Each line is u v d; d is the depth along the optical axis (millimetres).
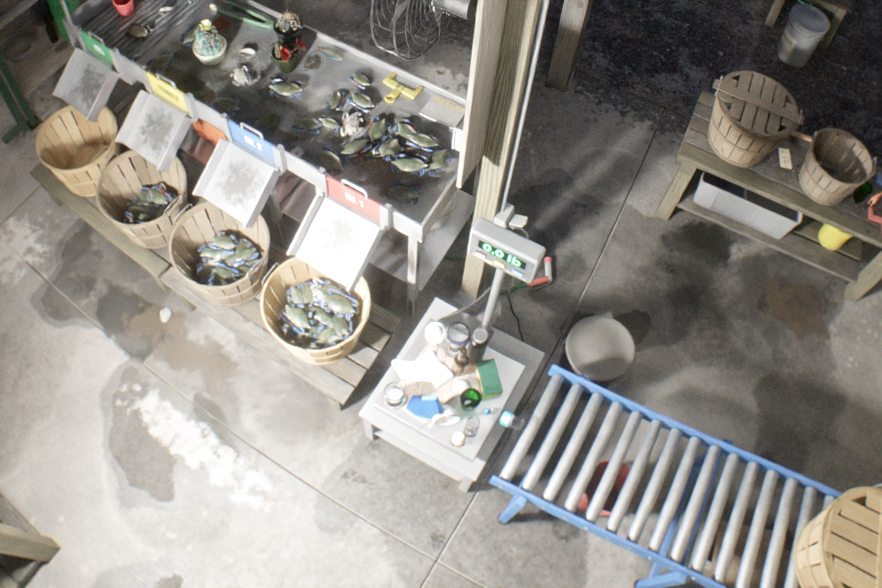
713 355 3110
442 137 3000
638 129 4184
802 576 1904
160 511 2469
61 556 2283
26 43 4182
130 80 3237
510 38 2071
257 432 2783
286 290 3036
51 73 4014
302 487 2616
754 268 3470
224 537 2421
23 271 3242
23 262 3281
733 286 3395
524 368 2600
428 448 2437
